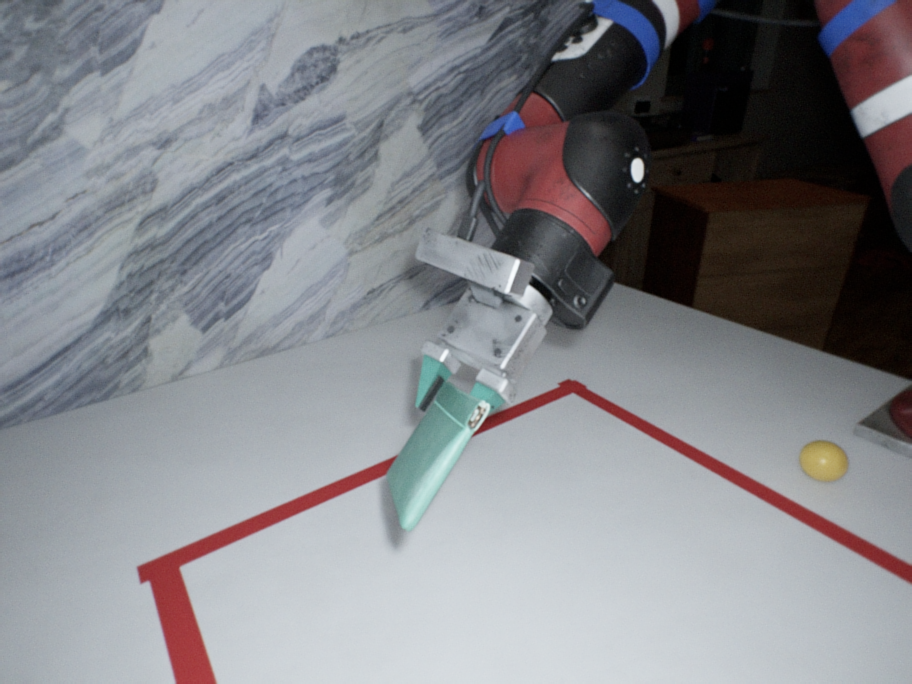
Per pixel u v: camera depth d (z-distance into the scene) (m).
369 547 0.614
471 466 0.736
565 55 0.613
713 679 0.480
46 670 0.500
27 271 0.789
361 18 0.933
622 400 0.877
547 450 0.765
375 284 1.123
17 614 0.552
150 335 0.909
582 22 0.630
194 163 0.861
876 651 0.504
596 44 0.616
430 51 1.023
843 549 0.606
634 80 0.654
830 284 2.162
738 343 1.051
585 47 0.614
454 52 1.052
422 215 1.133
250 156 0.904
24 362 0.824
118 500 0.692
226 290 0.955
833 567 0.585
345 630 0.525
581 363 0.989
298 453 0.768
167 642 0.519
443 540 0.621
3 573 0.597
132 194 0.828
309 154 0.958
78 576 0.590
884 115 0.545
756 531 0.629
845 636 0.516
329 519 0.654
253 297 0.986
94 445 0.795
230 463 0.751
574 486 0.698
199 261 0.913
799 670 0.488
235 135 0.881
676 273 2.200
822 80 4.245
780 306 2.174
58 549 0.624
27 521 0.664
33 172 0.756
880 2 0.522
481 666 0.491
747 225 2.006
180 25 0.794
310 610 0.545
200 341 0.959
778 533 0.626
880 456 0.747
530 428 0.812
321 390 0.919
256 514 0.664
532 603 0.547
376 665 0.494
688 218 2.086
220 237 0.920
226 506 0.677
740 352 1.018
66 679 0.492
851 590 0.560
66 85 0.746
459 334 0.460
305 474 0.727
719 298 2.120
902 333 2.736
